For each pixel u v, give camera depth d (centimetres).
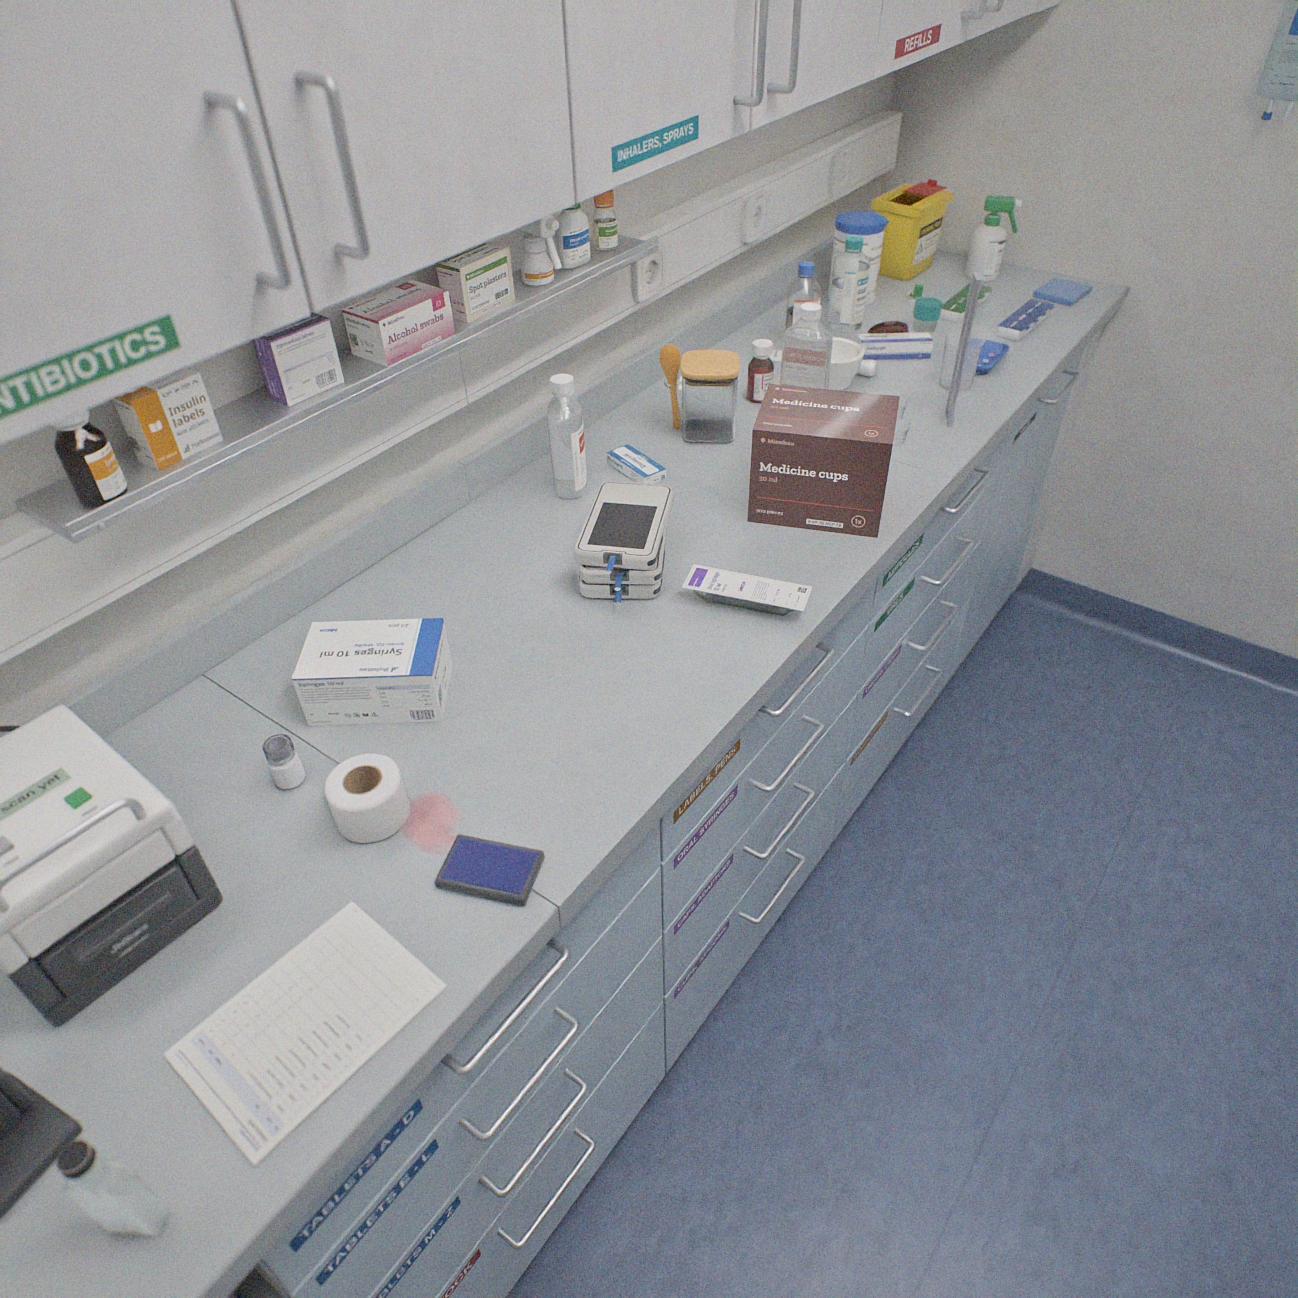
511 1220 130.4
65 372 67.8
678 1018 158.2
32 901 81.7
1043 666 255.5
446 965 93.5
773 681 125.0
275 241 72.8
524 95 92.0
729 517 151.1
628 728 117.0
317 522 134.8
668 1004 150.9
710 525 149.5
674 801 112.9
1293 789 222.1
